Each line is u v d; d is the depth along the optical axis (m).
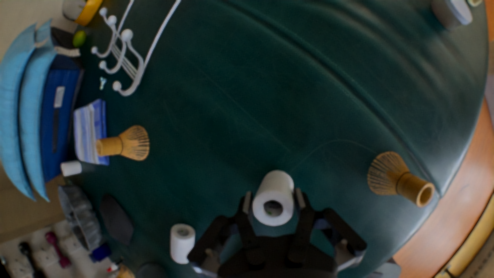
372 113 0.212
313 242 0.223
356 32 0.210
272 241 0.108
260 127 0.237
